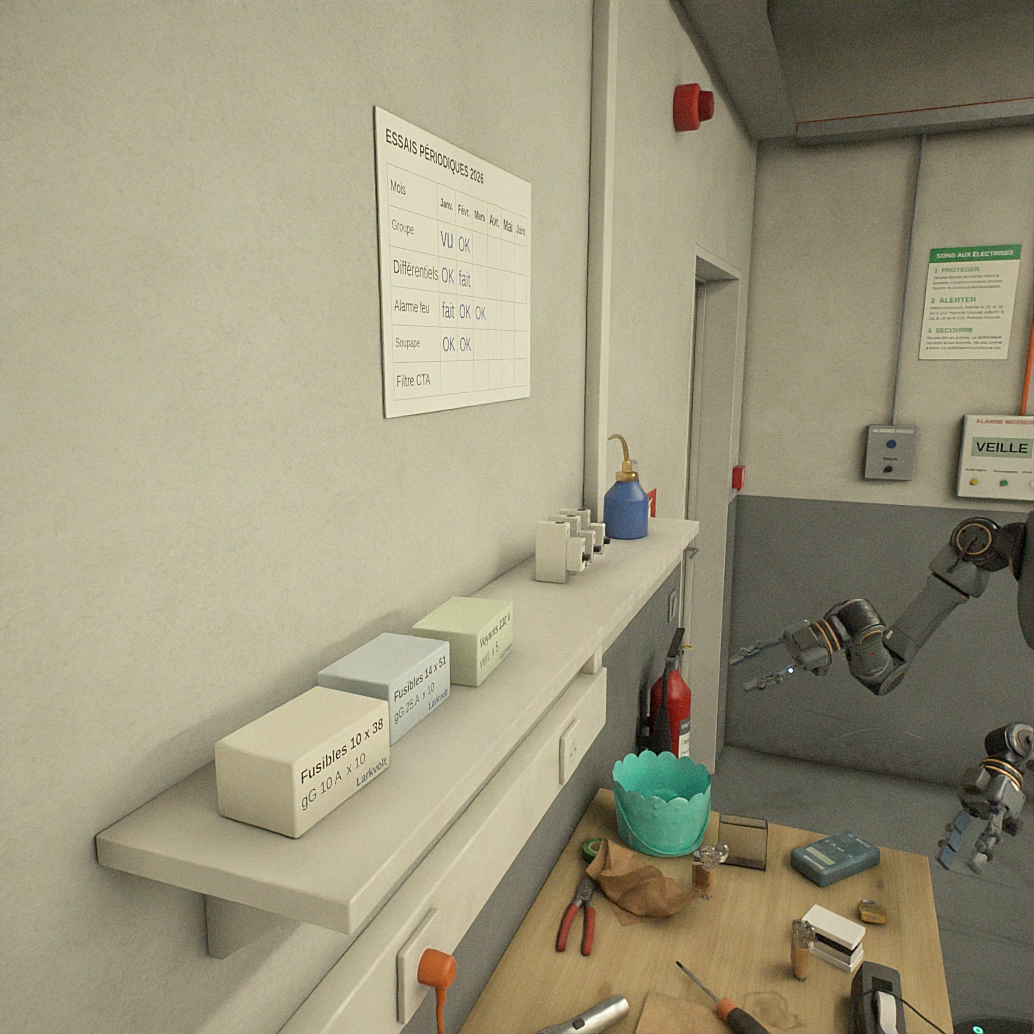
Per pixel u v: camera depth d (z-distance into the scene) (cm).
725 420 340.2
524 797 126.4
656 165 189.3
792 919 142.7
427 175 92.1
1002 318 324.8
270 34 67.9
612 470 174.8
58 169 51.3
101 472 55.6
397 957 91.3
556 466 141.2
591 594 112.0
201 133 61.7
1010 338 325.4
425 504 98.2
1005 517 337.0
